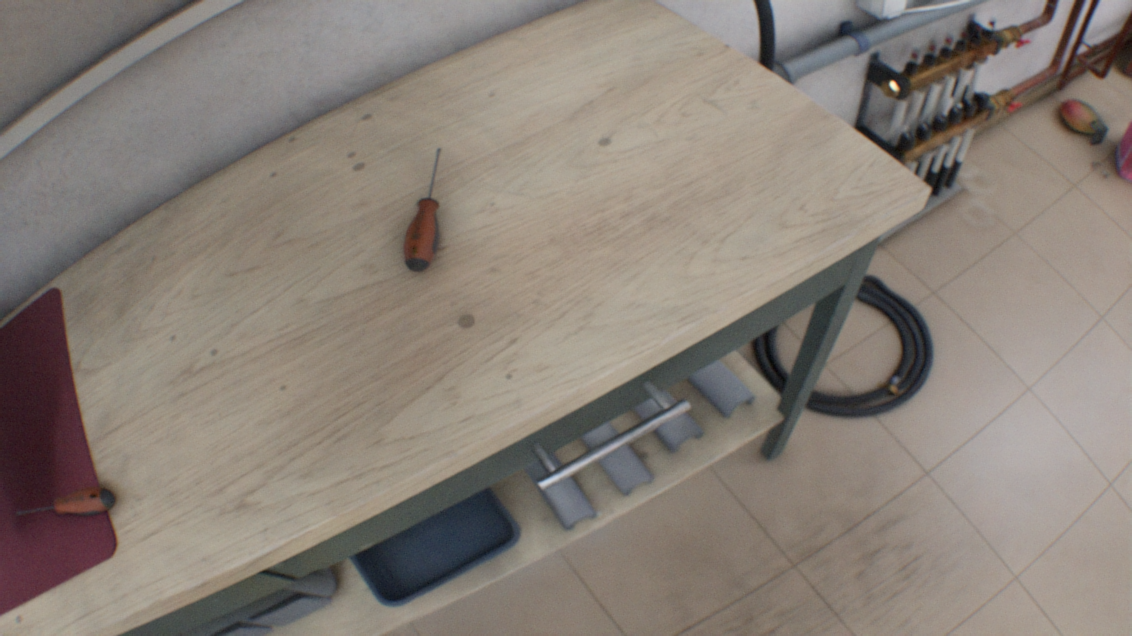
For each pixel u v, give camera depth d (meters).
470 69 0.708
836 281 0.658
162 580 0.453
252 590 0.557
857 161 0.574
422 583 1.029
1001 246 1.503
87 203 0.617
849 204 0.551
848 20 1.022
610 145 0.619
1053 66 1.379
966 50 1.157
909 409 1.337
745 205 0.564
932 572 1.149
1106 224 1.486
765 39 0.746
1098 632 0.984
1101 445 1.200
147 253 0.640
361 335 0.548
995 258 1.488
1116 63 1.816
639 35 0.703
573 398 0.504
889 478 1.269
